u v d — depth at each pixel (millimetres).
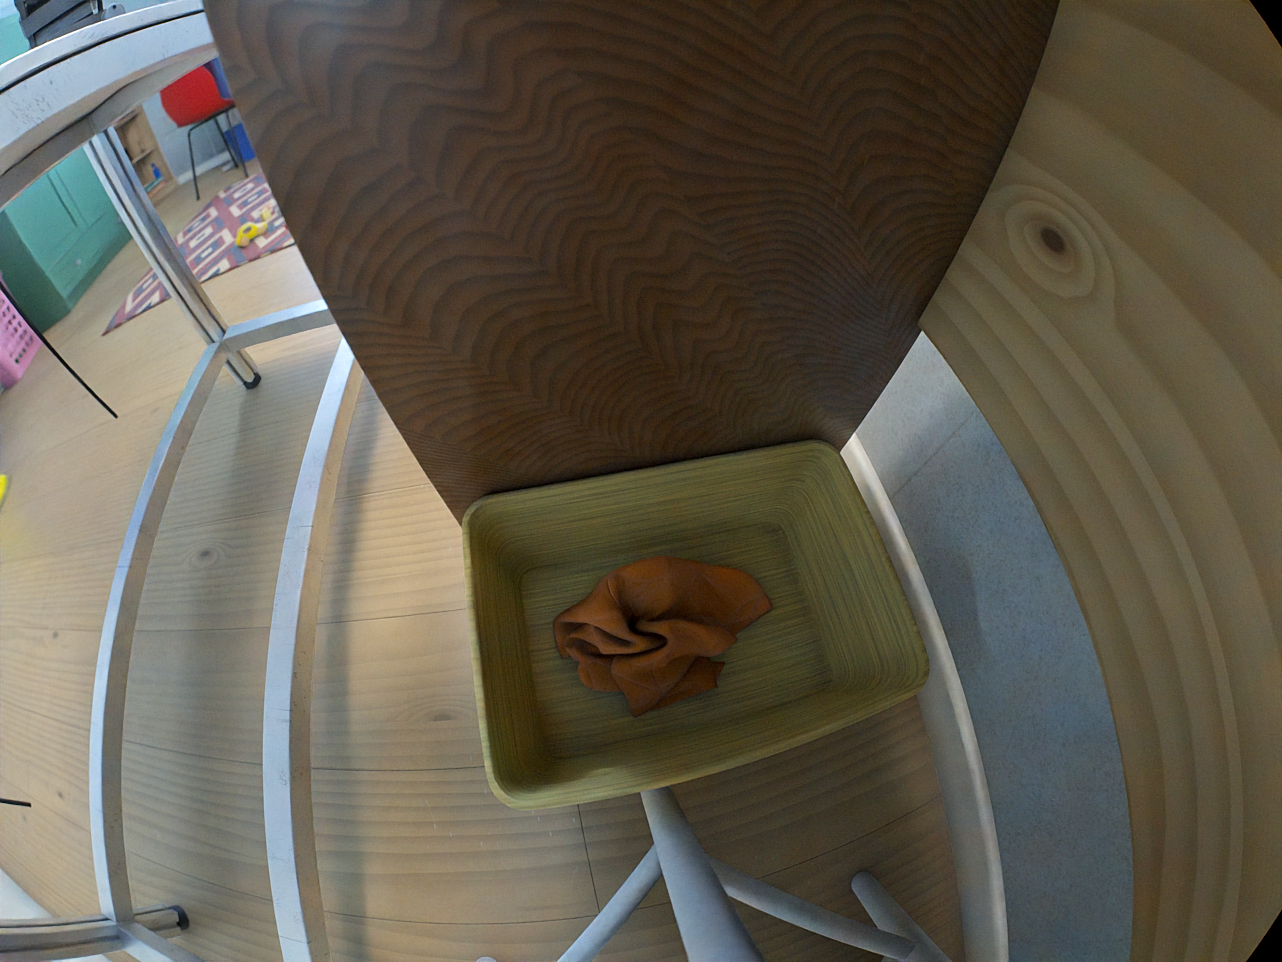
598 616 394
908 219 225
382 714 443
